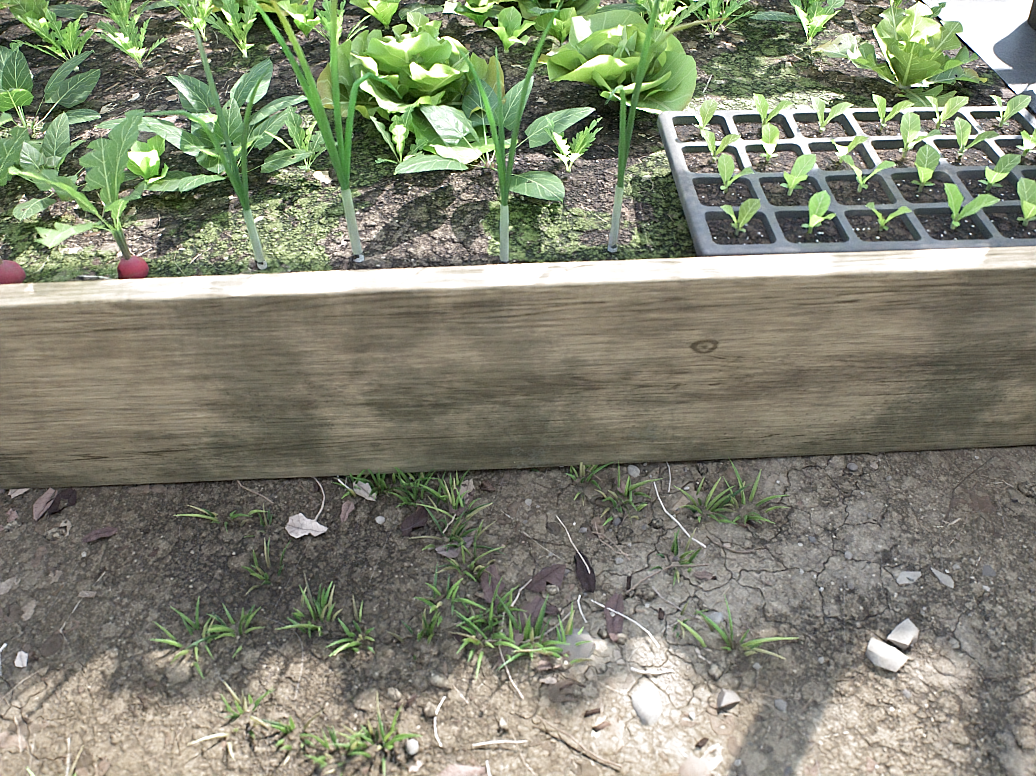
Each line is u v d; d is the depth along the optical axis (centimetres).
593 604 68.2
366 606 68.4
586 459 76.6
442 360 66.6
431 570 70.8
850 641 65.3
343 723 61.2
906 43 89.6
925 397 72.6
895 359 68.9
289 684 63.3
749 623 66.6
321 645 65.7
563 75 84.8
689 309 63.9
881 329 66.4
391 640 66.1
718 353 67.5
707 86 96.0
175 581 69.4
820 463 77.7
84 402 68.1
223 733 60.0
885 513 73.5
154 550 71.6
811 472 77.0
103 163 68.3
